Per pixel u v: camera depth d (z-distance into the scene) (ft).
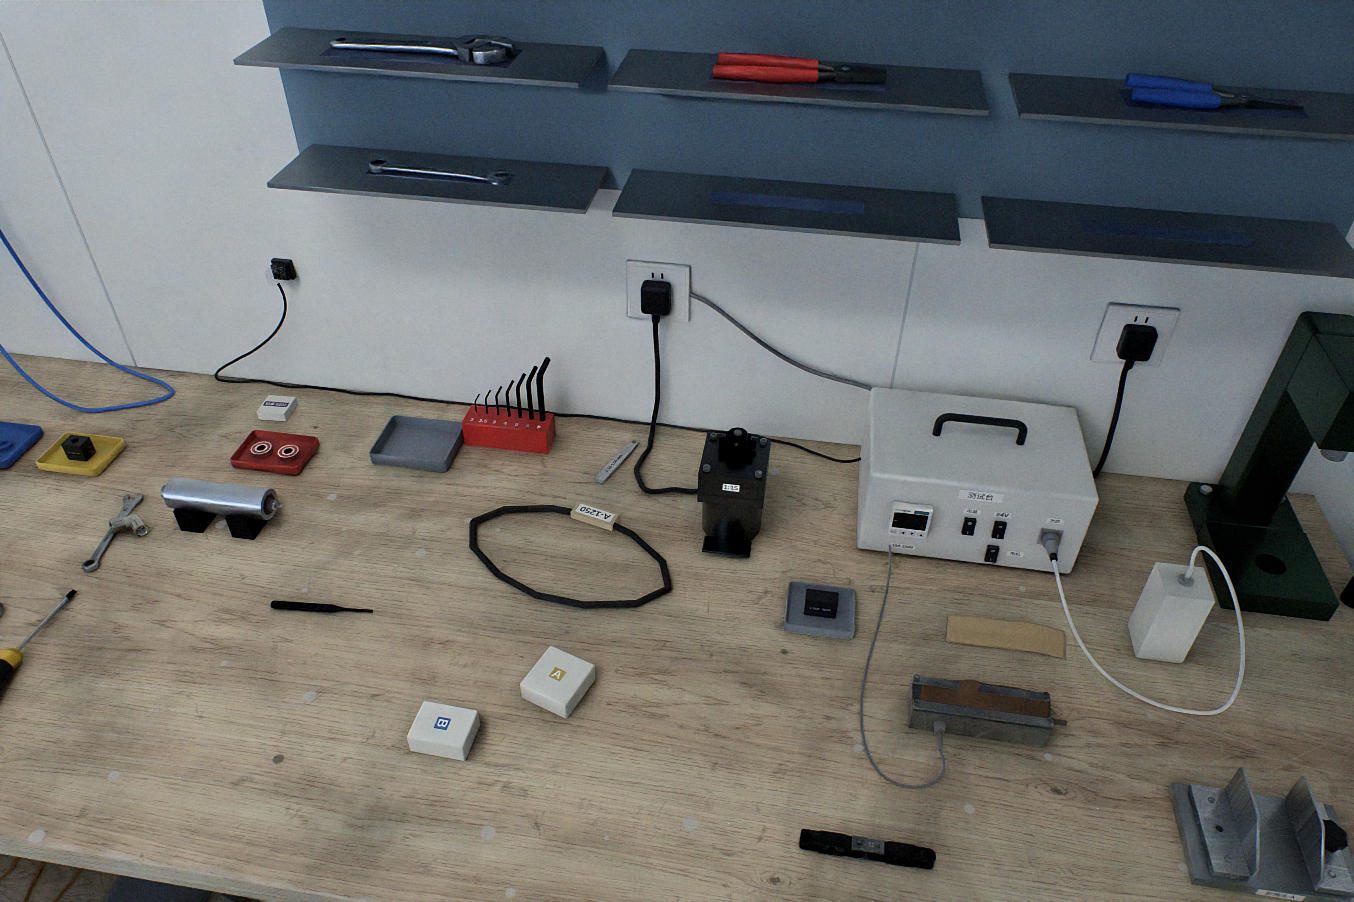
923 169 3.685
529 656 3.614
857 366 4.328
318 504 4.236
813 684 3.528
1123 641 3.693
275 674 3.541
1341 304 3.790
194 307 4.733
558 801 3.164
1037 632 3.706
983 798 3.186
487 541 4.072
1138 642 3.618
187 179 4.286
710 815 3.131
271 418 4.677
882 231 3.478
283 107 3.996
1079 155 3.558
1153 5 3.216
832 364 4.342
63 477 4.356
